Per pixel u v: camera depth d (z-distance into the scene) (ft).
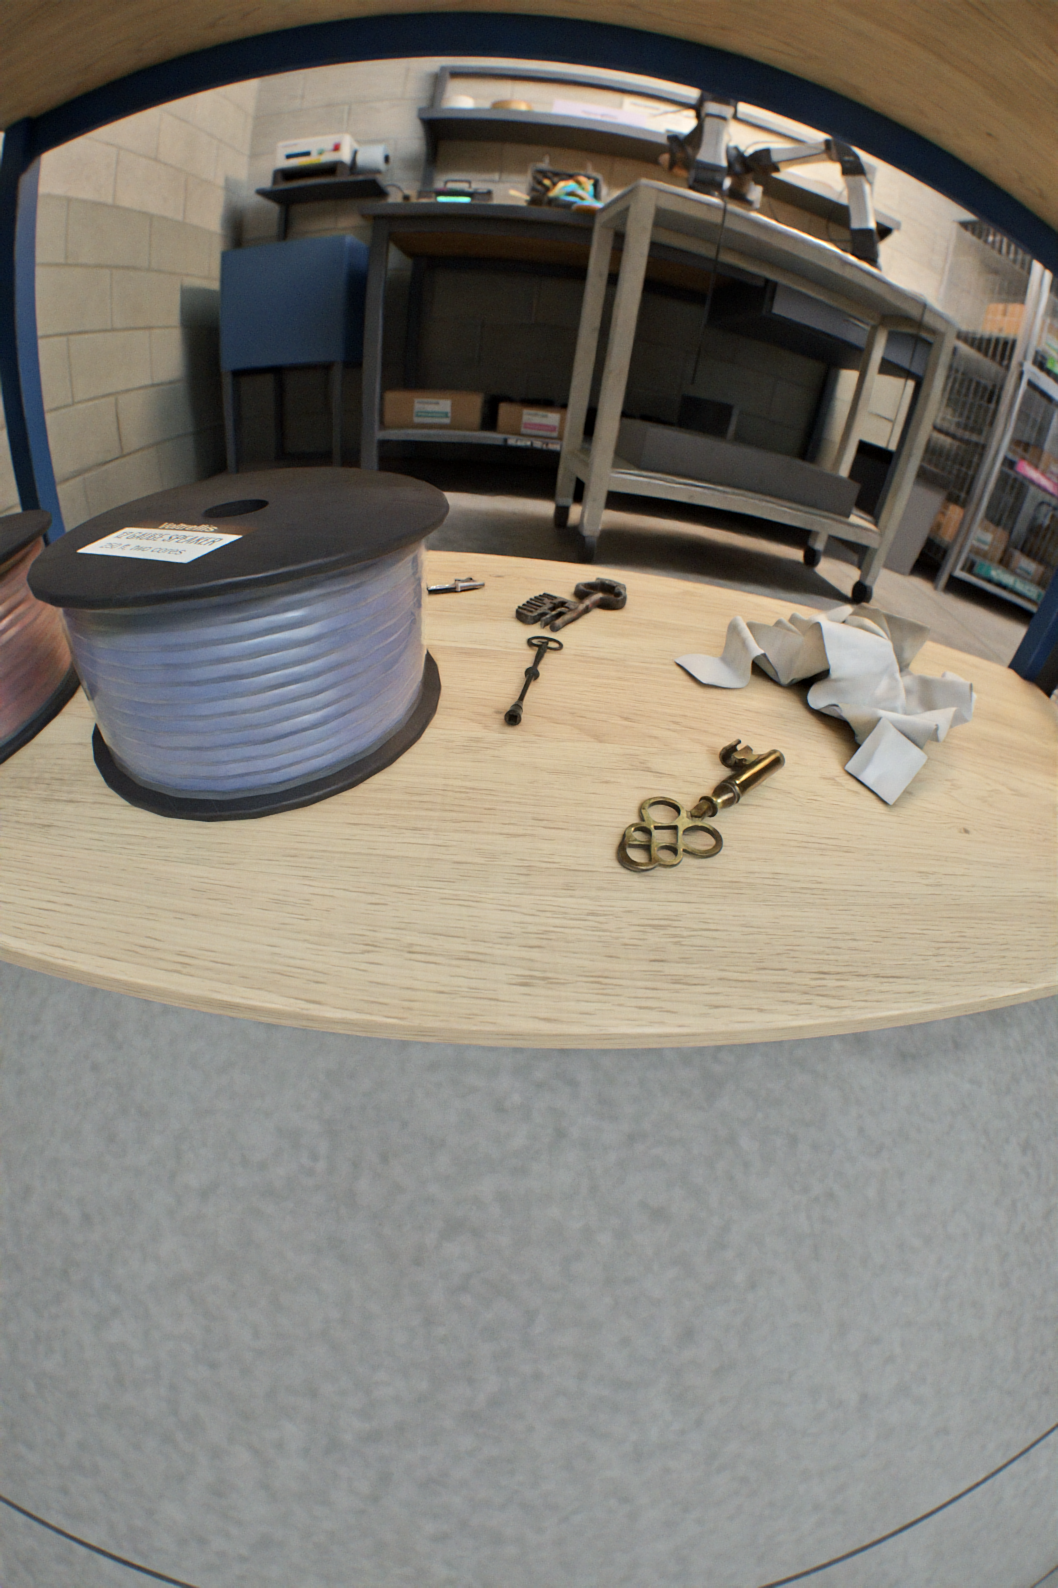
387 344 5.418
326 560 0.669
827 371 5.276
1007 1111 1.126
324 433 6.221
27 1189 0.752
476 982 0.726
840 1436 0.538
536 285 4.917
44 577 0.623
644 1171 1.067
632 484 3.362
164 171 2.204
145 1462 0.381
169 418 4.344
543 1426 0.628
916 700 1.331
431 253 4.362
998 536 5.363
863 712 1.195
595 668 1.370
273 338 4.082
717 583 3.876
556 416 4.616
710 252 2.693
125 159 1.692
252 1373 0.626
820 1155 1.089
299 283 3.685
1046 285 2.425
